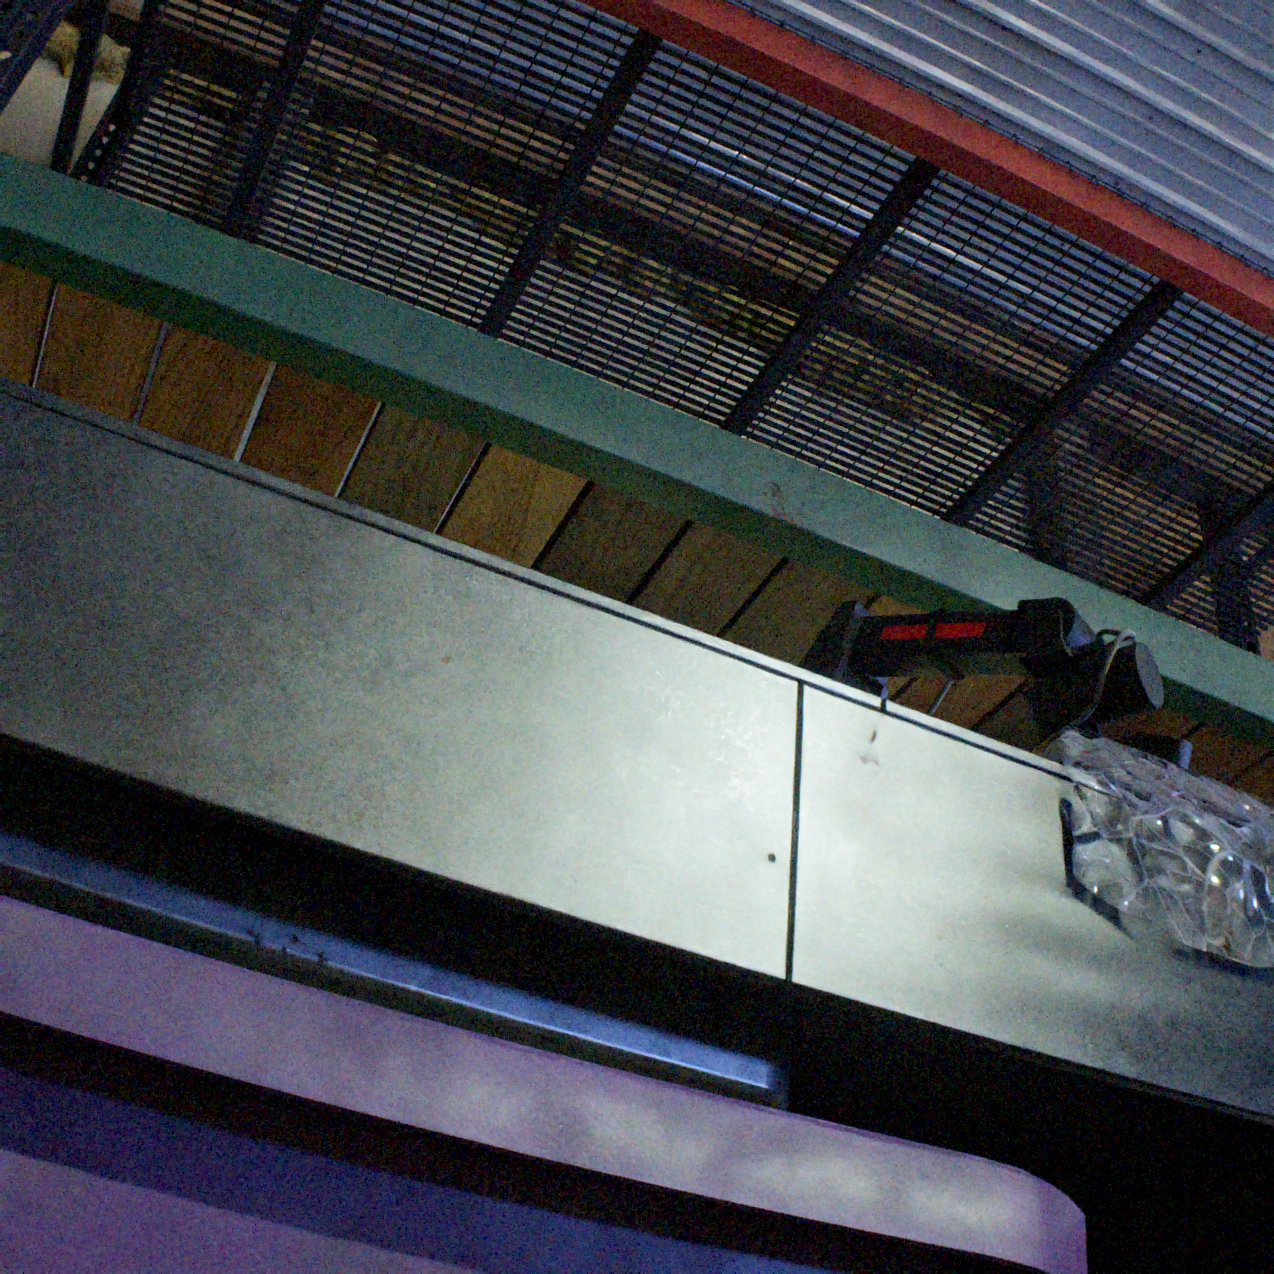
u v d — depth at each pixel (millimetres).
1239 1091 965
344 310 2008
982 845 988
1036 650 1449
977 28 4210
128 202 1960
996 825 1003
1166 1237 1534
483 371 2048
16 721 771
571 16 4243
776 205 3210
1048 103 4340
